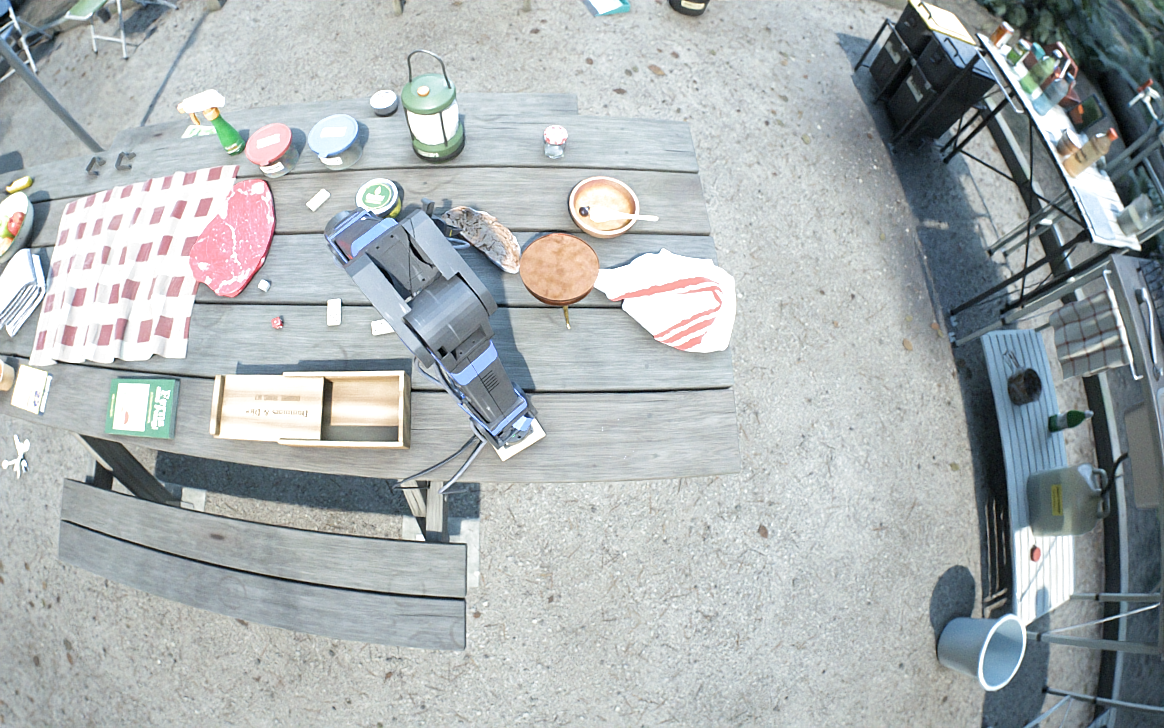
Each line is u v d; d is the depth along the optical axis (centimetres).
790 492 139.0
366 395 76.6
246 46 223.0
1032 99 113.6
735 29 229.8
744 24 232.5
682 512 137.6
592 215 89.2
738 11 237.7
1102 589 105.4
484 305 42.5
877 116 209.0
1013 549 108.7
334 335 81.1
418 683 115.4
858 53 230.8
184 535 91.9
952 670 106.0
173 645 112.2
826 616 121.3
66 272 85.3
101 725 93.0
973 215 186.5
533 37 219.9
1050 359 155.3
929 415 147.6
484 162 95.8
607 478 72.4
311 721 107.2
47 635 104.4
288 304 84.8
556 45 217.6
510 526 136.1
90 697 97.3
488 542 134.1
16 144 204.6
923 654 110.9
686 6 226.3
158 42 232.2
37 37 249.3
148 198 92.7
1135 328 72.4
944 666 107.4
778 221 179.7
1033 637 85.5
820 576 127.1
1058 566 102.4
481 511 137.8
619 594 127.8
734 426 75.6
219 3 237.8
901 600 120.7
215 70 216.0
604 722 110.7
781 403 151.0
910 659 110.9
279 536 93.9
